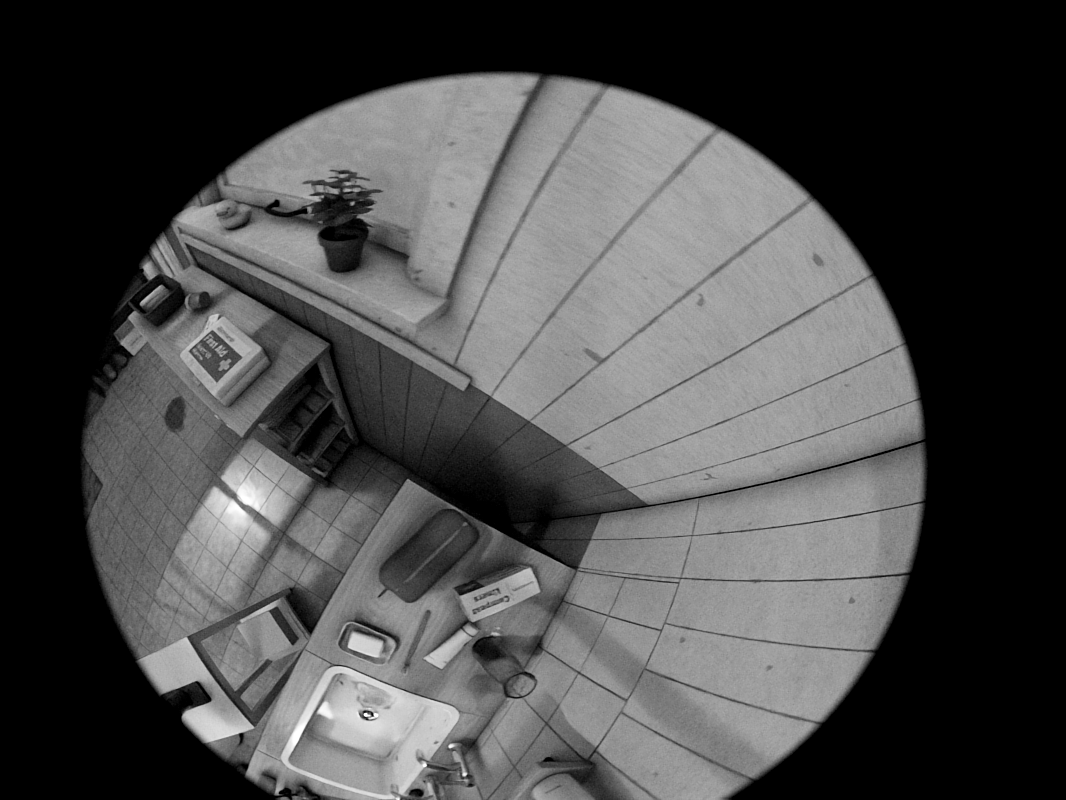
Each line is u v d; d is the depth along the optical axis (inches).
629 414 16.15
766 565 10.89
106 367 23.55
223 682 12.43
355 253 10.90
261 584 39.35
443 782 11.49
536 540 42.00
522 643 24.07
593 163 5.04
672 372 11.93
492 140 4.89
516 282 11.56
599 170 5.22
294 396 28.04
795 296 5.22
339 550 48.12
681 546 18.20
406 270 13.41
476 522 26.08
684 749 6.87
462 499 58.57
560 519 39.63
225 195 8.63
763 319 6.89
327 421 40.34
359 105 4.02
